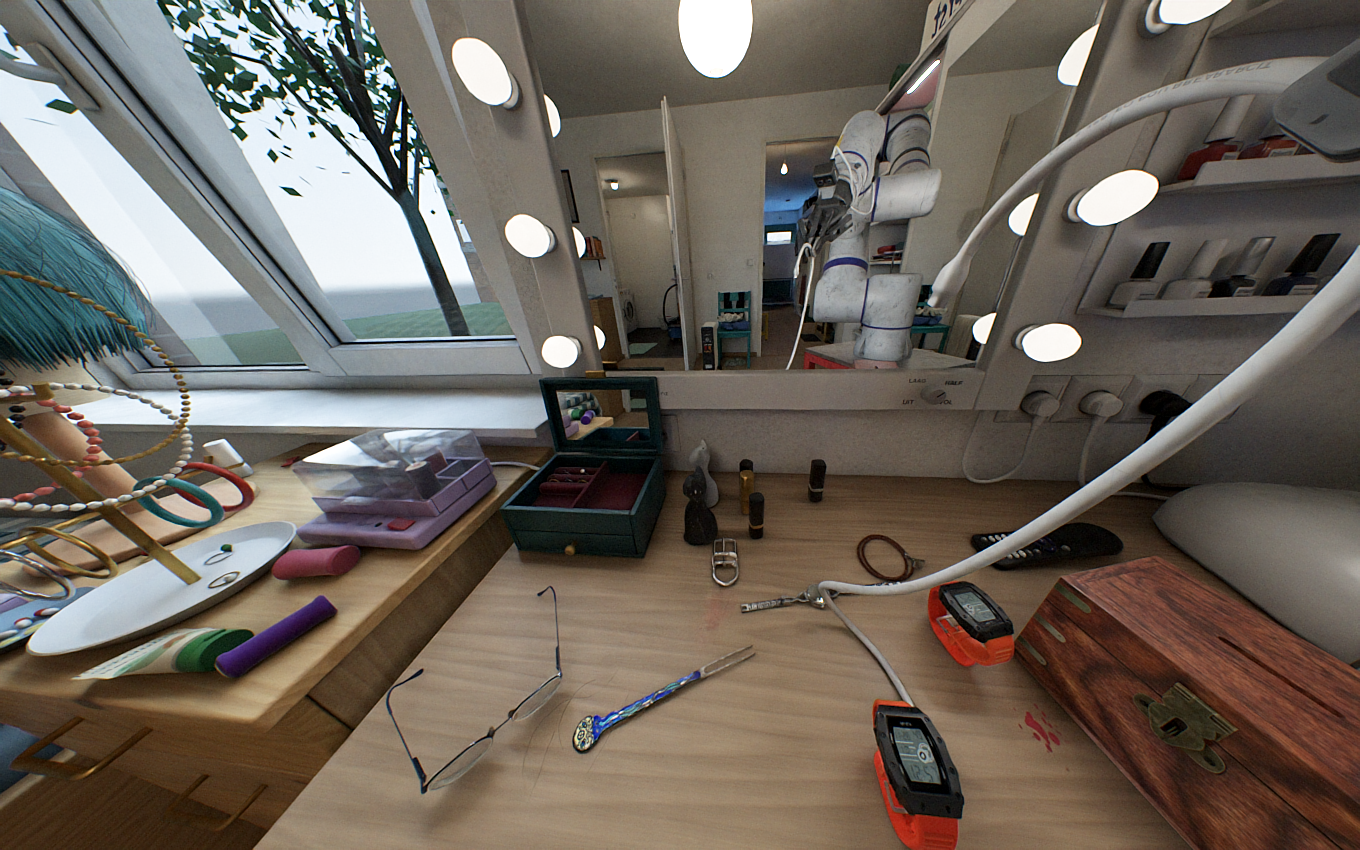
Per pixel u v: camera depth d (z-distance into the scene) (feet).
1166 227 1.163
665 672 0.946
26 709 1.079
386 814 0.715
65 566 0.928
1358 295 0.237
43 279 1.048
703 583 1.210
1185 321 1.310
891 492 1.641
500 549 1.566
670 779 0.745
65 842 1.470
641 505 1.289
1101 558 1.234
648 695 0.884
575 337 1.459
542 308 1.569
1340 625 0.881
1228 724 0.561
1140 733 0.684
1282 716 0.546
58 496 2.831
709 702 0.875
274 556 1.147
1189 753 0.615
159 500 1.508
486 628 1.088
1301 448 1.500
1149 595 0.747
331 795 0.745
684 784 0.737
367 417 1.922
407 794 0.742
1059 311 1.213
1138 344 1.367
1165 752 0.649
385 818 0.710
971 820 0.672
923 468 1.766
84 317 1.119
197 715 0.776
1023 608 1.072
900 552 1.293
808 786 0.726
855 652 0.972
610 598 1.170
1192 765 0.614
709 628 1.056
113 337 1.193
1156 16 0.841
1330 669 0.603
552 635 1.058
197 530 1.362
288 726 0.848
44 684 0.850
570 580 1.247
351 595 1.056
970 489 1.636
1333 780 0.478
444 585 1.276
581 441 1.662
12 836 1.364
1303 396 1.395
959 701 0.854
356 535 1.196
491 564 1.511
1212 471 1.598
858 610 1.090
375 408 2.058
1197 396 1.410
